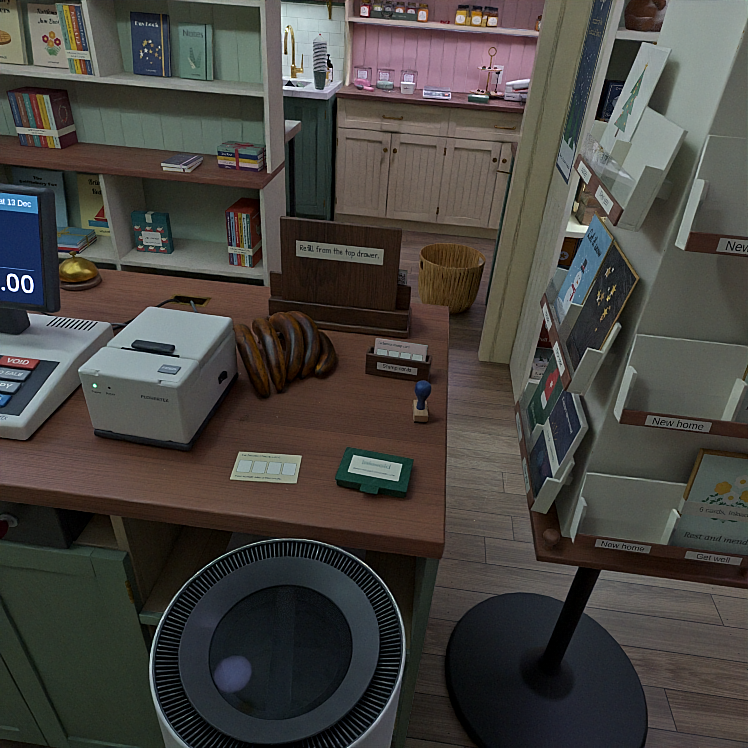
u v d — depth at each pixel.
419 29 3.910
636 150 0.767
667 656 1.594
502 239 2.476
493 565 1.812
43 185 2.589
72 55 2.132
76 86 2.365
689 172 0.681
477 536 1.905
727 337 0.782
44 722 1.172
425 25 3.708
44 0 2.206
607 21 1.745
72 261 1.196
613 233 0.933
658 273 0.744
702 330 0.780
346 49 4.042
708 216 0.659
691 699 1.499
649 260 0.771
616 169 0.808
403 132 3.863
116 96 2.367
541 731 1.379
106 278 1.260
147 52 2.219
